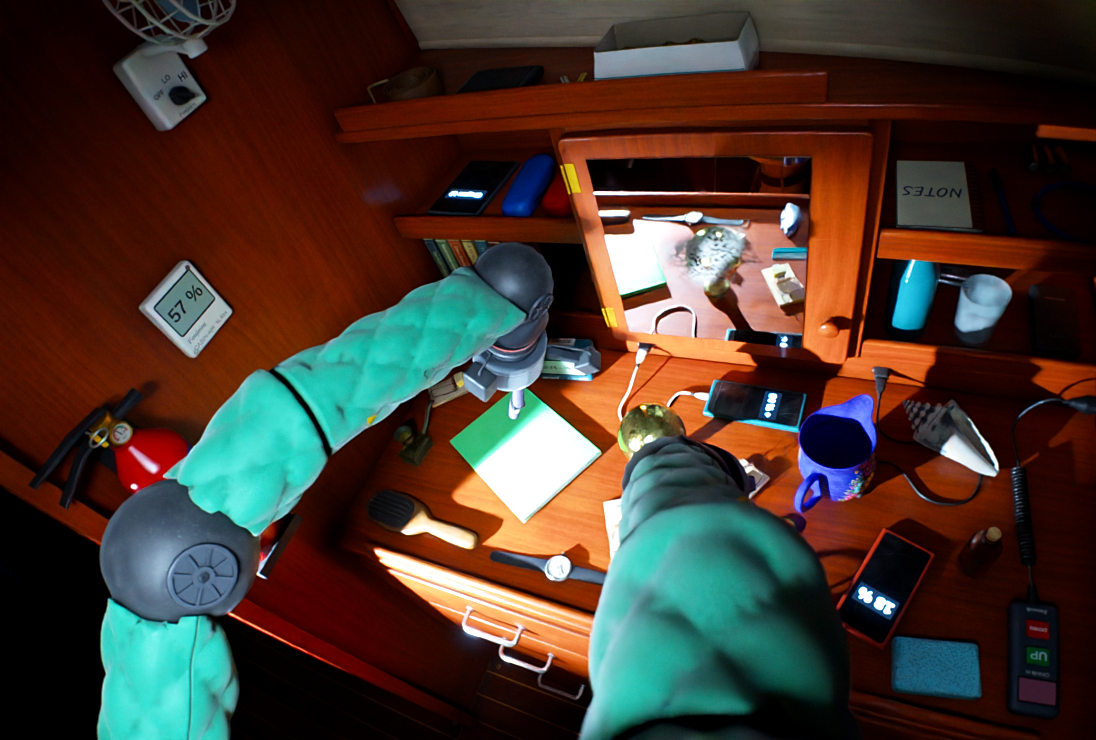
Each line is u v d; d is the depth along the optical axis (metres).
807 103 0.616
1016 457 0.782
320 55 0.859
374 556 0.987
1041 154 0.760
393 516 0.999
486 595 0.892
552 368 1.082
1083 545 0.698
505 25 0.889
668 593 0.176
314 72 0.856
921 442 0.819
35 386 0.589
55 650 2.053
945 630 0.694
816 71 0.588
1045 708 0.589
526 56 0.886
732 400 0.971
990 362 0.814
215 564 0.355
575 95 0.713
